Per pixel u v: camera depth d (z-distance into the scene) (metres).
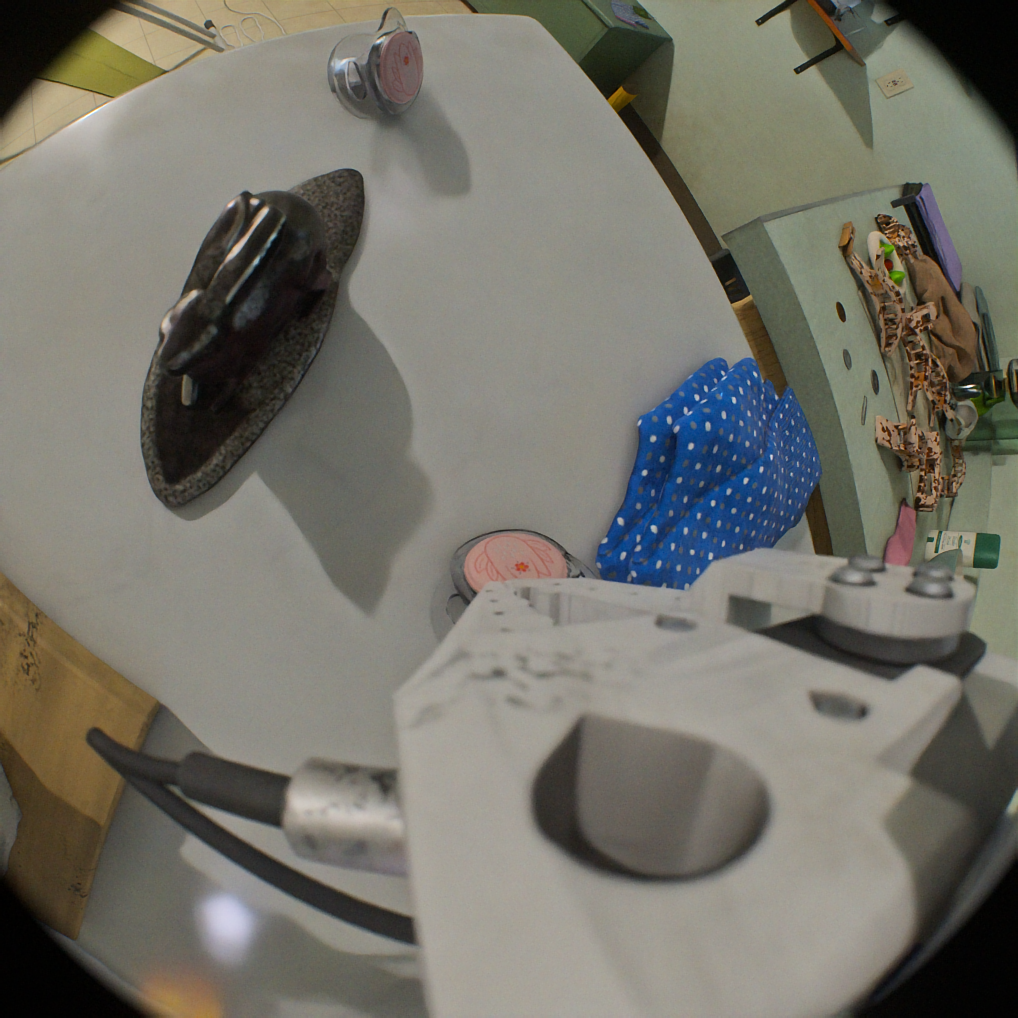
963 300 0.608
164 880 0.094
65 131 0.070
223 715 0.113
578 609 0.082
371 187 0.129
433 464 0.143
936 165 0.586
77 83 0.489
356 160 0.126
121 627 0.099
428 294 0.140
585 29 0.862
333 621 0.129
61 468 0.090
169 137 0.094
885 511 0.328
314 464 0.127
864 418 0.298
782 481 0.193
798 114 0.837
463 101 0.142
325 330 0.123
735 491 0.170
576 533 0.166
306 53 0.111
